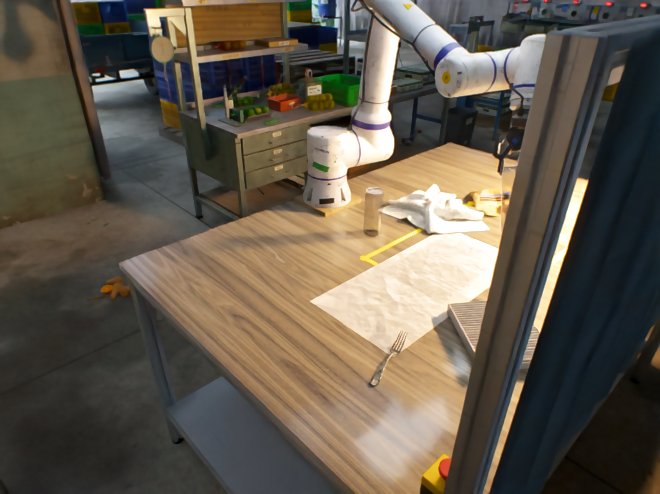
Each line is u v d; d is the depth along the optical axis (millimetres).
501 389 515
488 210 1899
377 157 1907
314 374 1124
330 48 10292
